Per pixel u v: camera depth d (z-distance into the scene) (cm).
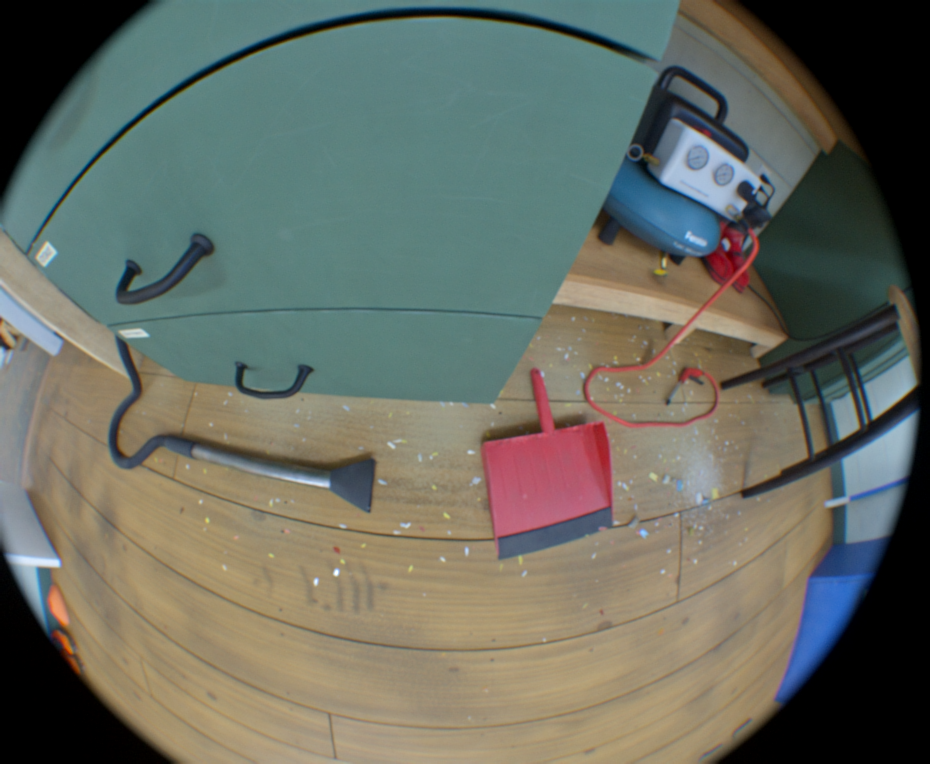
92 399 47.1
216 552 36.7
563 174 9.8
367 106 7.3
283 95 6.1
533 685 28.2
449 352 26.5
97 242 8.9
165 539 35.3
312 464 46.8
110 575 24.8
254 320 21.8
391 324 22.4
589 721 21.0
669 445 49.1
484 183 10.9
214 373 35.1
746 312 45.8
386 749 19.1
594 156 8.6
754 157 29.5
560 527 42.3
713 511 41.2
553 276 16.2
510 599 37.2
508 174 10.3
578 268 45.2
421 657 31.8
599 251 48.1
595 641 31.8
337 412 51.3
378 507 44.2
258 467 42.2
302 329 23.3
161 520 37.0
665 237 35.9
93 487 34.9
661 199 32.5
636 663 27.4
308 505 43.5
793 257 37.7
